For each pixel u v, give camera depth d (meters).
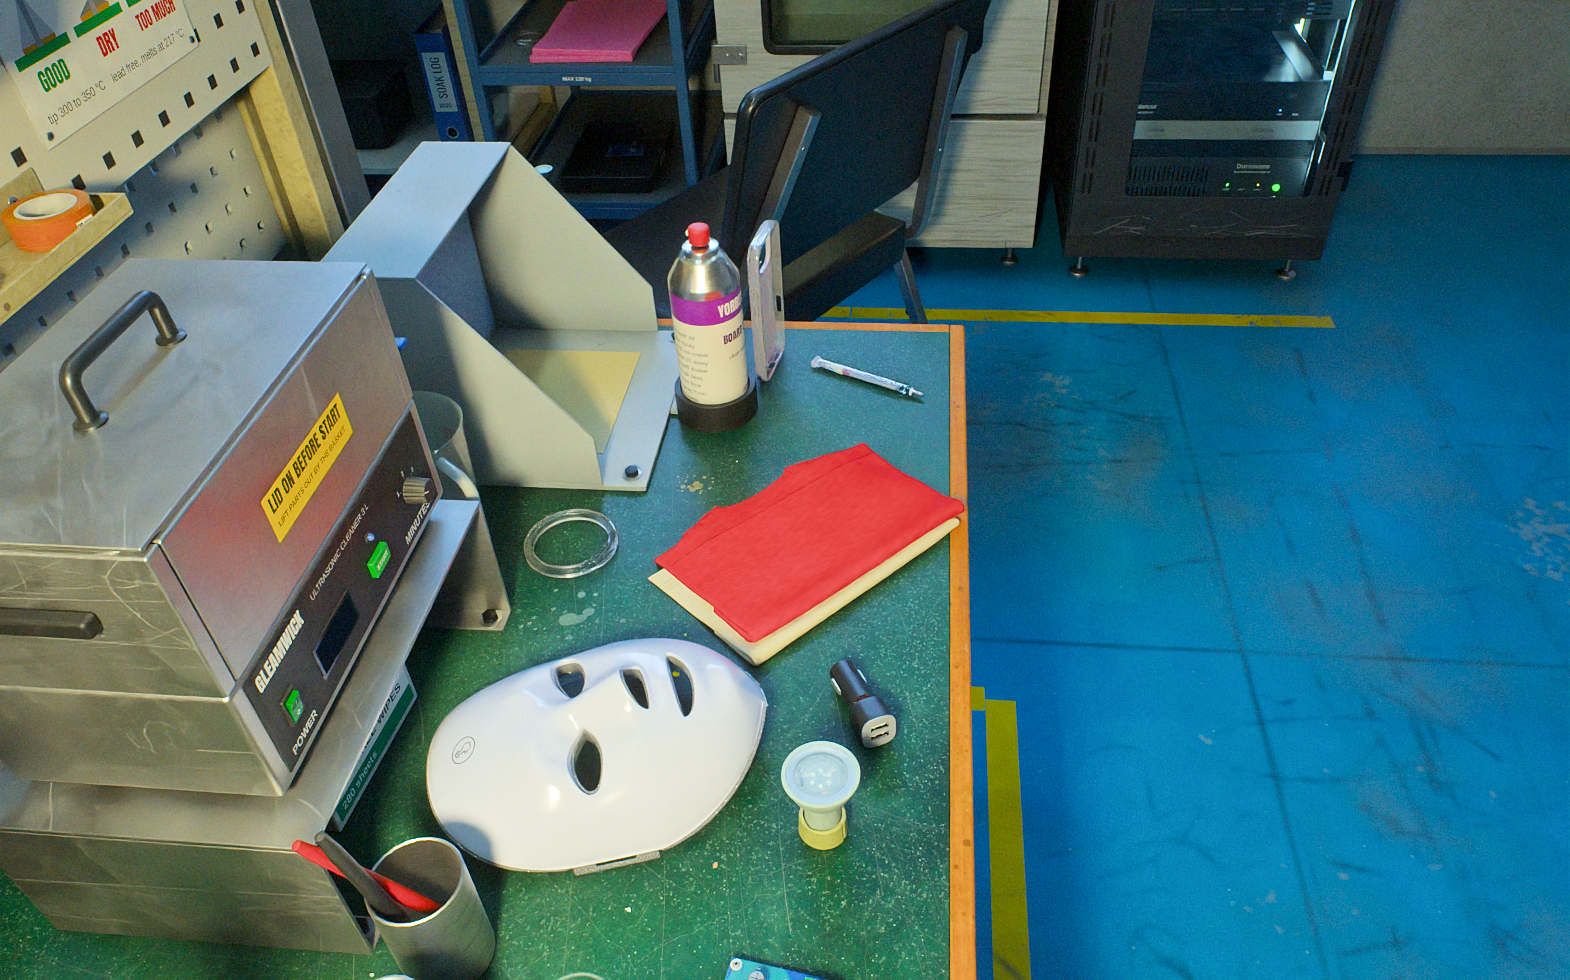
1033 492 2.186
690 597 0.916
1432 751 1.698
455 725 0.768
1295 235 2.601
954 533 0.966
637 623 0.900
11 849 0.652
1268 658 1.848
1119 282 2.772
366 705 0.695
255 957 0.696
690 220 2.105
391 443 0.743
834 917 0.702
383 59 3.374
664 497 1.016
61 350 0.641
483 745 0.740
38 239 0.733
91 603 0.535
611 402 1.120
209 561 0.557
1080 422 2.349
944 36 1.752
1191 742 1.727
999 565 2.036
